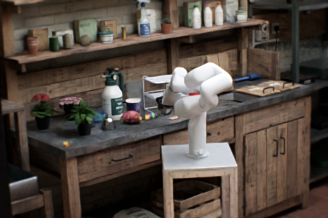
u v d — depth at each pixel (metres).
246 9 5.424
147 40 4.655
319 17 6.054
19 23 4.352
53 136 4.135
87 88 4.698
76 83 4.639
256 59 5.433
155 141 4.273
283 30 5.788
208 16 5.031
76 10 4.596
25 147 4.102
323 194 5.558
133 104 4.455
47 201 3.995
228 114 4.588
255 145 4.803
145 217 4.569
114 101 4.397
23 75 4.384
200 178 5.080
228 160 3.927
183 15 5.162
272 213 5.066
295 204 5.216
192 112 3.823
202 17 5.275
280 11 5.335
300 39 6.011
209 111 4.544
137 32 4.930
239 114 4.684
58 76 4.543
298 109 5.058
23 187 3.916
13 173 4.182
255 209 4.912
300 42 6.013
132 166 4.194
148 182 5.203
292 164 5.085
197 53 5.250
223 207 4.300
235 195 3.880
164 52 5.053
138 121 4.380
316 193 5.587
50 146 3.971
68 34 4.363
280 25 5.757
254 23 5.248
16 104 4.100
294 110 5.032
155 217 4.593
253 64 5.466
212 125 4.546
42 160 4.258
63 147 3.921
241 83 5.284
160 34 4.802
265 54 5.354
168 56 5.059
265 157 4.888
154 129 4.224
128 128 4.239
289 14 5.805
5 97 4.313
